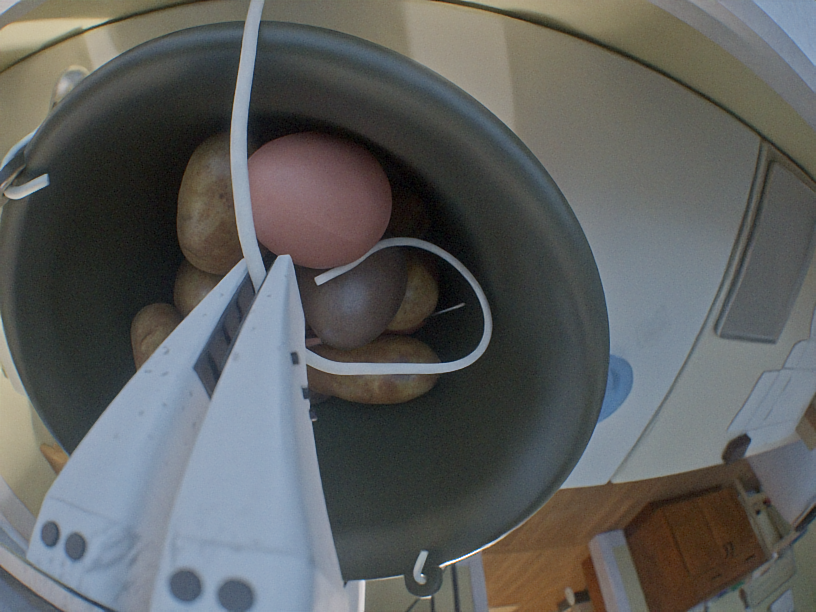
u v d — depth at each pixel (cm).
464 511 21.1
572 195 33.8
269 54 8.5
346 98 10.0
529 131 31.0
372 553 22.8
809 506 65.7
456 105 9.4
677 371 45.2
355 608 43.6
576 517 198.5
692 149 30.7
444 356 30.1
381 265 19.3
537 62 27.8
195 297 21.9
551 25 26.9
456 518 21.3
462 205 13.6
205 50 8.2
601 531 214.5
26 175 9.2
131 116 10.2
